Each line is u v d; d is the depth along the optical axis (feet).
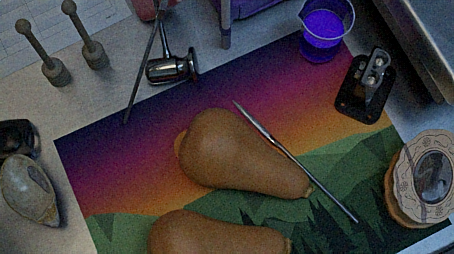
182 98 1.774
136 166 1.708
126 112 1.729
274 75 1.798
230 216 1.663
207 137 1.509
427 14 1.566
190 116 1.756
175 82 1.794
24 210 1.612
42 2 1.876
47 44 1.831
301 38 1.735
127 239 1.642
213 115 1.549
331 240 1.642
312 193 1.684
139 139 1.733
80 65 1.811
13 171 1.659
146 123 1.749
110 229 1.651
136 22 1.858
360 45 1.834
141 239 1.642
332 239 1.643
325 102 1.771
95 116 1.759
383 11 1.782
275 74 1.799
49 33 1.843
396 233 1.648
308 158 1.716
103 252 1.631
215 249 1.451
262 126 1.736
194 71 1.700
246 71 1.802
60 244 1.640
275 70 1.804
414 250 1.637
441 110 1.767
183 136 1.737
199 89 1.783
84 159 1.714
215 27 1.853
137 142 1.731
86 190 1.685
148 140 1.733
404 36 1.724
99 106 1.769
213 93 1.779
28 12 1.865
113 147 1.726
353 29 1.851
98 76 1.800
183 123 1.749
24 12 1.865
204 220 1.488
